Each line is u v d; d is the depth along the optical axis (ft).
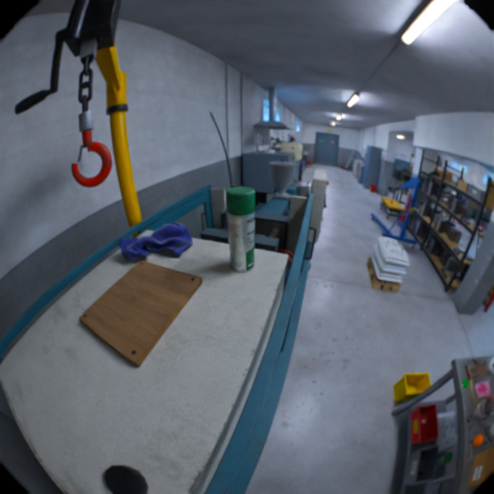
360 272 8.650
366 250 10.287
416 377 3.621
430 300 6.620
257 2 1.973
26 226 1.803
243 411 0.685
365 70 5.039
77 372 0.764
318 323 6.389
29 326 1.846
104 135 2.927
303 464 2.692
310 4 1.835
